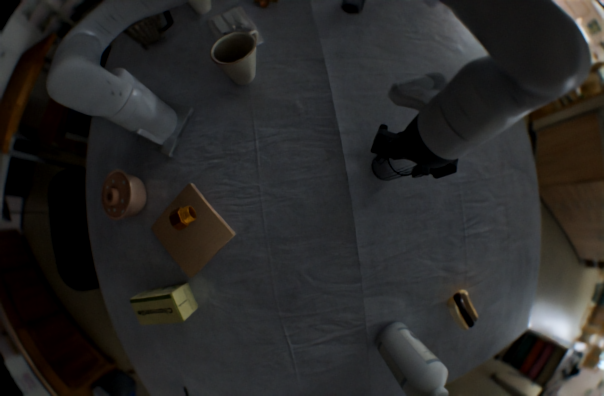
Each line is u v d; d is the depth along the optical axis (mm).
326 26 476
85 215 489
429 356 284
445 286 457
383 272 448
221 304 419
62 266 352
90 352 793
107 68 423
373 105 468
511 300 473
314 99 459
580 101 672
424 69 488
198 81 443
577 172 740
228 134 442
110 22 131
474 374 1198
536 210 498
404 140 263
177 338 402
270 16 467
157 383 378
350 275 442
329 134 456
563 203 1002
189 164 432
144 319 323
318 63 465
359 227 448
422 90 210
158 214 420
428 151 223
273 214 439
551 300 1319
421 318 448
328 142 455
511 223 484
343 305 438
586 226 873
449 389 1174
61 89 116
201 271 420
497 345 462
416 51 491
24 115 627
